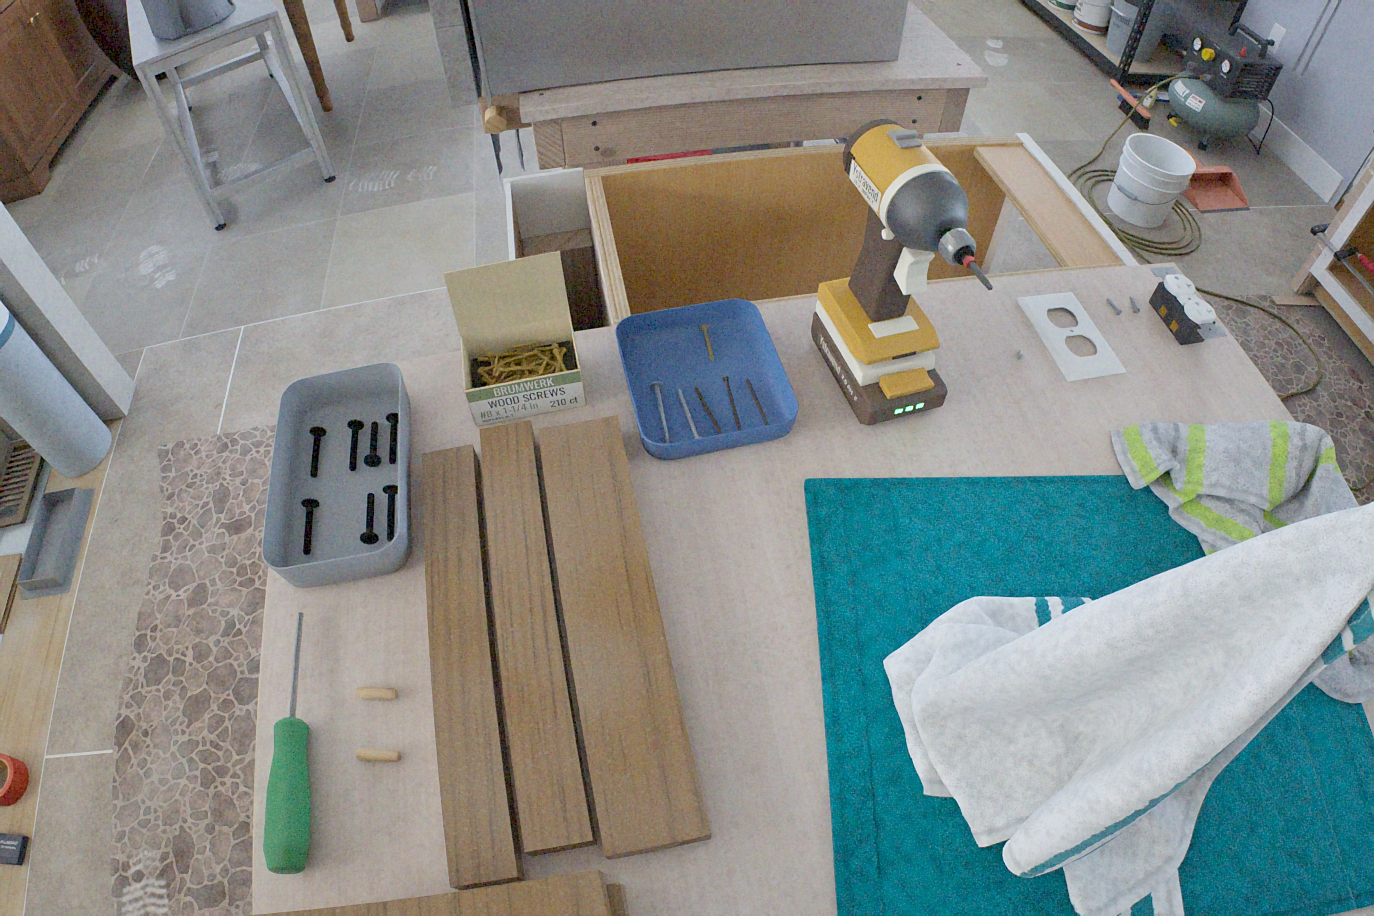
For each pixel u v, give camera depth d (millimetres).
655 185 914
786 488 605
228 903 1157
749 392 660
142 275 2173
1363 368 1953
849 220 1019
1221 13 2755
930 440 633
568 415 647
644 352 687
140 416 1822
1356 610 243
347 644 524
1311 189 2540
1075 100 2813
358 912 367
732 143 1046
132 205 2420
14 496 1625
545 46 898
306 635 527
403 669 514
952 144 943
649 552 572
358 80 2883
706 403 646
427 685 508
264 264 2175
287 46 2011
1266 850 424
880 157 514
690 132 1019
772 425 608
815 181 955
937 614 537
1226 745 302
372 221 2282
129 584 1531
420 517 588
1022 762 457
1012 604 526
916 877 431
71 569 1546
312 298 2075
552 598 525
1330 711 478
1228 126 2493
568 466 590
